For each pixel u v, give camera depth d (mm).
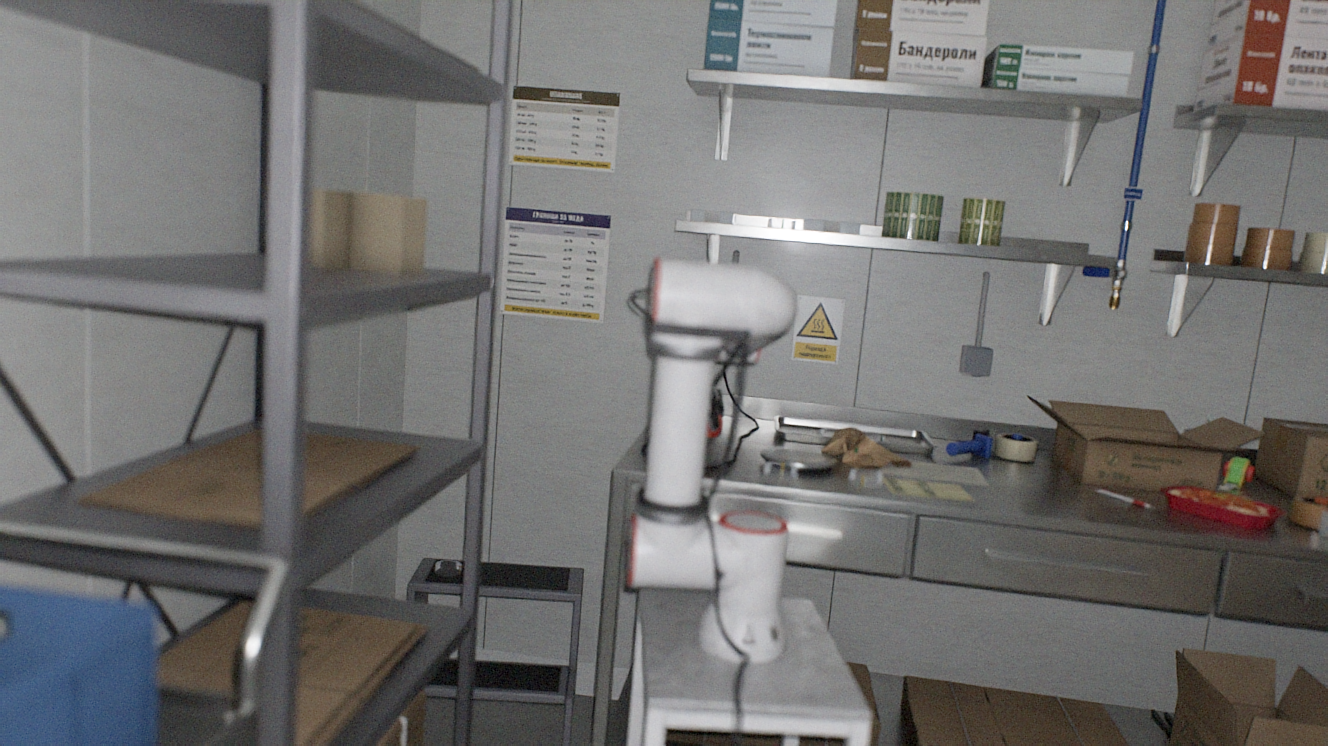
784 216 2647
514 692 2474
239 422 1992
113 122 1539
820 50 2353
